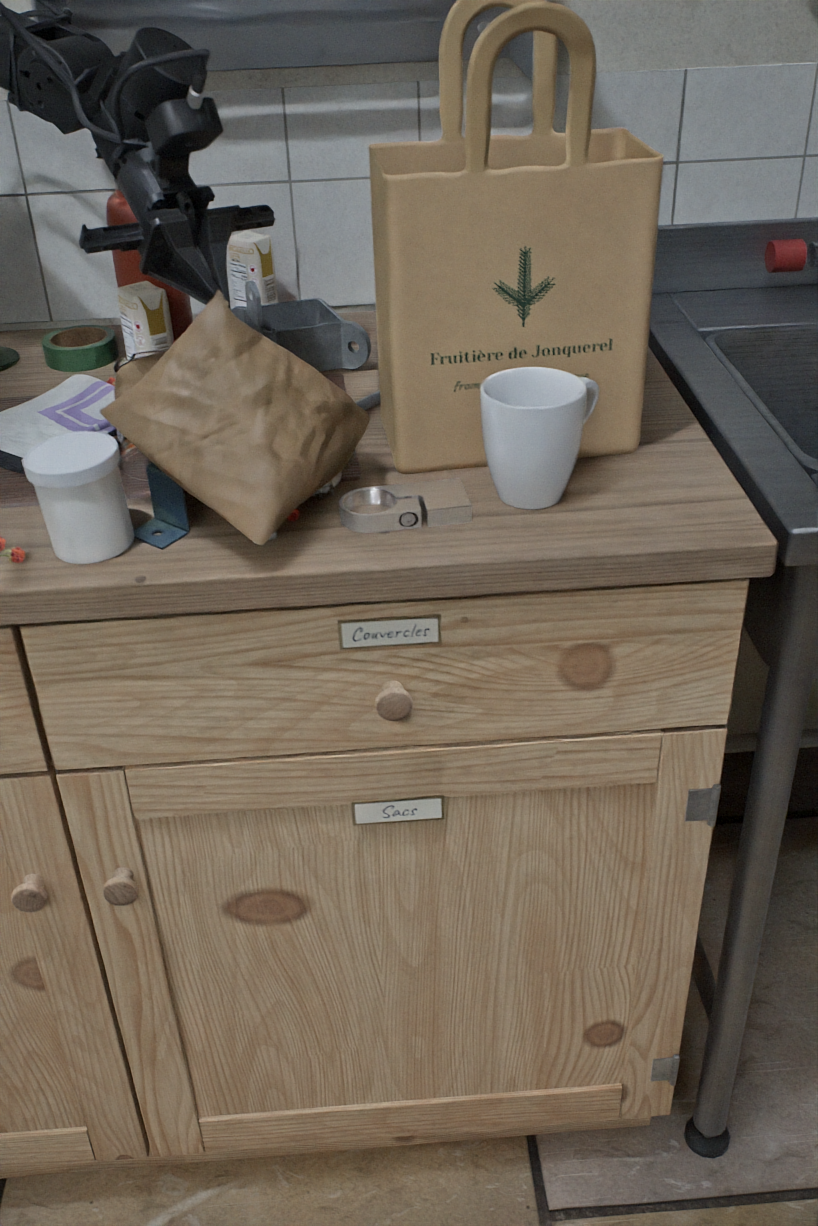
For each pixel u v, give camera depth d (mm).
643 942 1231
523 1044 1321
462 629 1001
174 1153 1375
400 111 1334
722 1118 1441
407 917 1197
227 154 1346
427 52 1302
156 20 1267
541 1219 1423
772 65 1334
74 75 965
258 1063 1307
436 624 994
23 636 974
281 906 1176
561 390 1005
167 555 963
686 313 1396
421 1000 1268
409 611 987
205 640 989
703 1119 1448
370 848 1141
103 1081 1295
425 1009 1277
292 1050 1299
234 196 1372
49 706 1015
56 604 937
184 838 1118
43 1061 1280
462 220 953
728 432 1122
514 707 1050
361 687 1027
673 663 1035
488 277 980
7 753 1039
